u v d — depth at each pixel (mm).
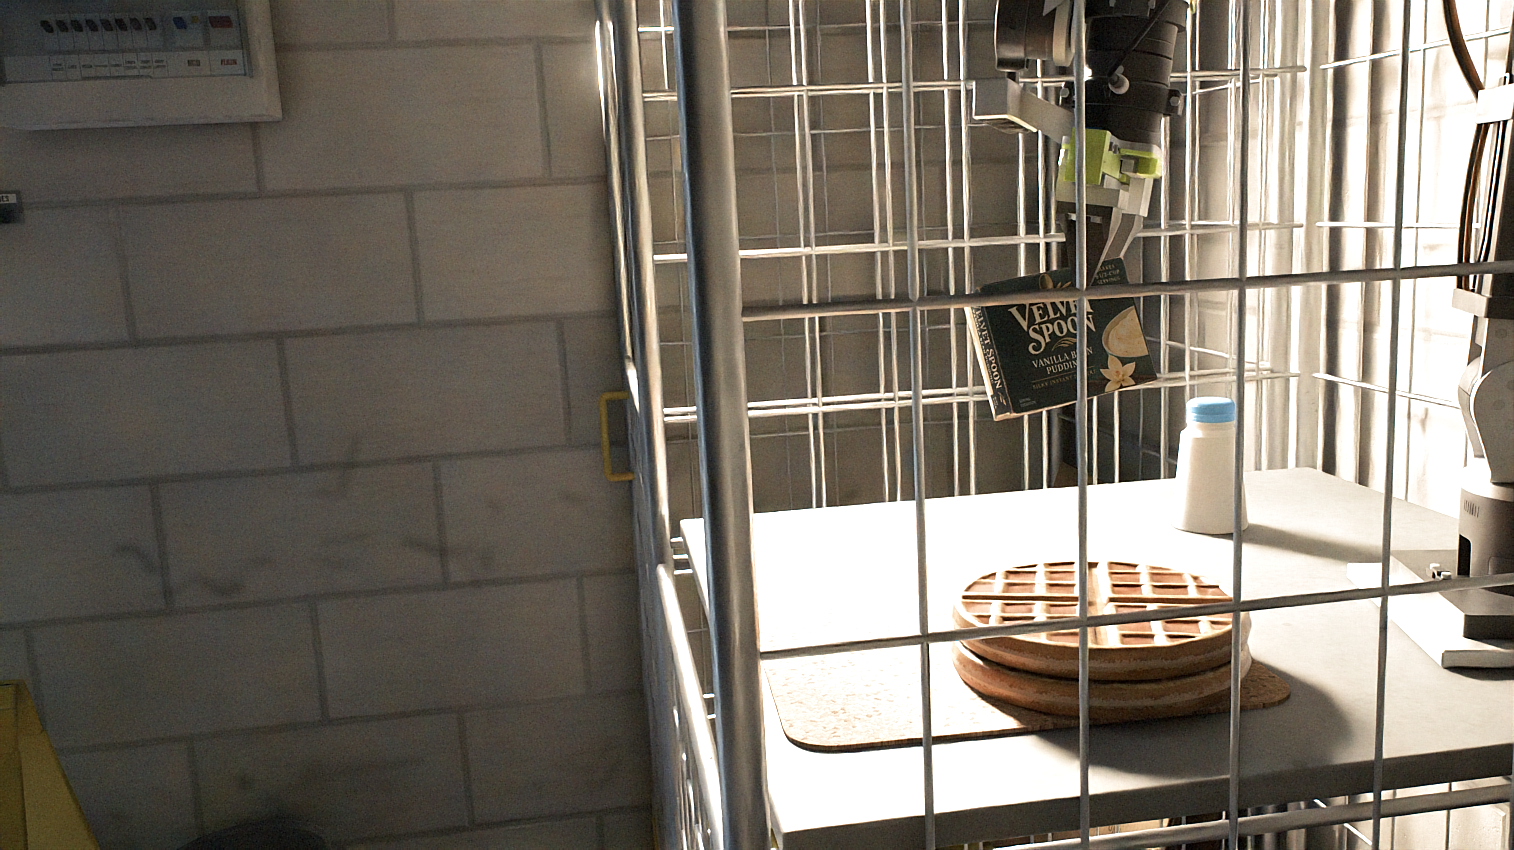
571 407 1900
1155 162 819
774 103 1871
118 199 1755
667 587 1087
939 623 851
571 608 1952
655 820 1914
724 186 506
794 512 1190
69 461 1803
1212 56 1488
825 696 734
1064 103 842
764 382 1939
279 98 1753
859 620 865
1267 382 1422
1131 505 1153
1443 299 1119
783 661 794
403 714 1939
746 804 550
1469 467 827
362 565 1891
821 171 1899
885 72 1156
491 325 1862
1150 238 1687
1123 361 839
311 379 1835
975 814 596
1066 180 767
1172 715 688
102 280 1769
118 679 1864
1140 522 1093
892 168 1915
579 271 1868
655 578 1177
